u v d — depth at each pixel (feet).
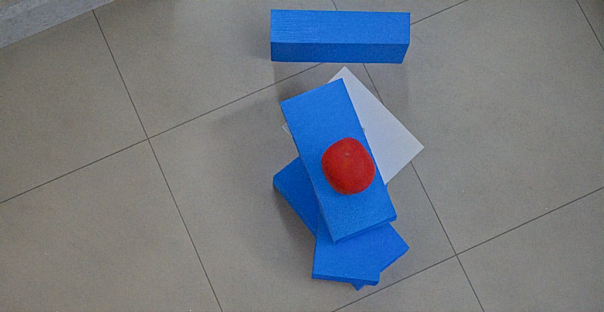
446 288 4.064
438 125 4.215
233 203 4.146
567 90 4.246
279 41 4.028
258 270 4.084
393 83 4.257
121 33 4.312
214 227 4.124
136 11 4.333
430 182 4.161
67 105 4.242
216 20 4.323
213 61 4.282
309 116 3.770
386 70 4.270
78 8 4.267
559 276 4.073
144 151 4.196
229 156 4.190
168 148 4.198
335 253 3.819
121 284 4.074
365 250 3.822
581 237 4.108
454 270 4.080
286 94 4.248
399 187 4.157
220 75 4.268
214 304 4.054
